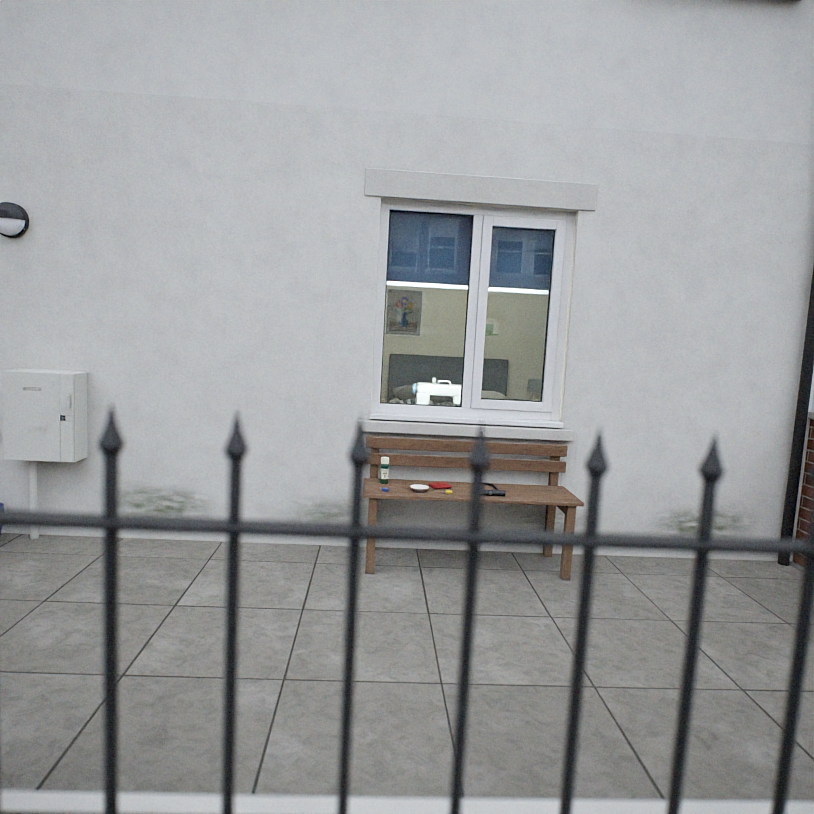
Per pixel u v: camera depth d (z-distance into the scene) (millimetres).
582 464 3898
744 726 2214
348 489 3841
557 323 3841
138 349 3685
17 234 3557
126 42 3497
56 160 3547
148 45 3504
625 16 3616
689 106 3691
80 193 3573
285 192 3630
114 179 3574
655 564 3848
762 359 3882
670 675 2538
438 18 3566
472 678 2438
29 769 1811
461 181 3663
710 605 3266
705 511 632
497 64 3610
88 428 3721
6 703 2112
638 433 3894
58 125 3527
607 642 2795
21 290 3615
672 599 3319
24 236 3583
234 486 603
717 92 3690
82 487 3758
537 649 2698
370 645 2653
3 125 3512
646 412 3882
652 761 2001
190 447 3764
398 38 3567
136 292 3649
